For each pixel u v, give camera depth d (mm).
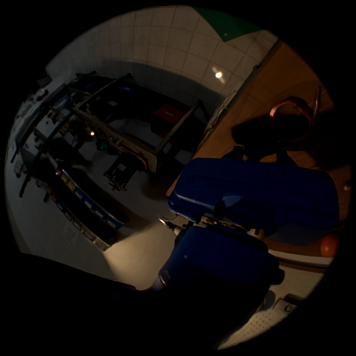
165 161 1202
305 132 74
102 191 977
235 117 133
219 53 442
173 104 940
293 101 59
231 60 454
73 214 655
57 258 600
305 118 63
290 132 93
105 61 731
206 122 1142
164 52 573
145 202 1050
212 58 505
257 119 115
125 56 661
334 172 60
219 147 205
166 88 957
